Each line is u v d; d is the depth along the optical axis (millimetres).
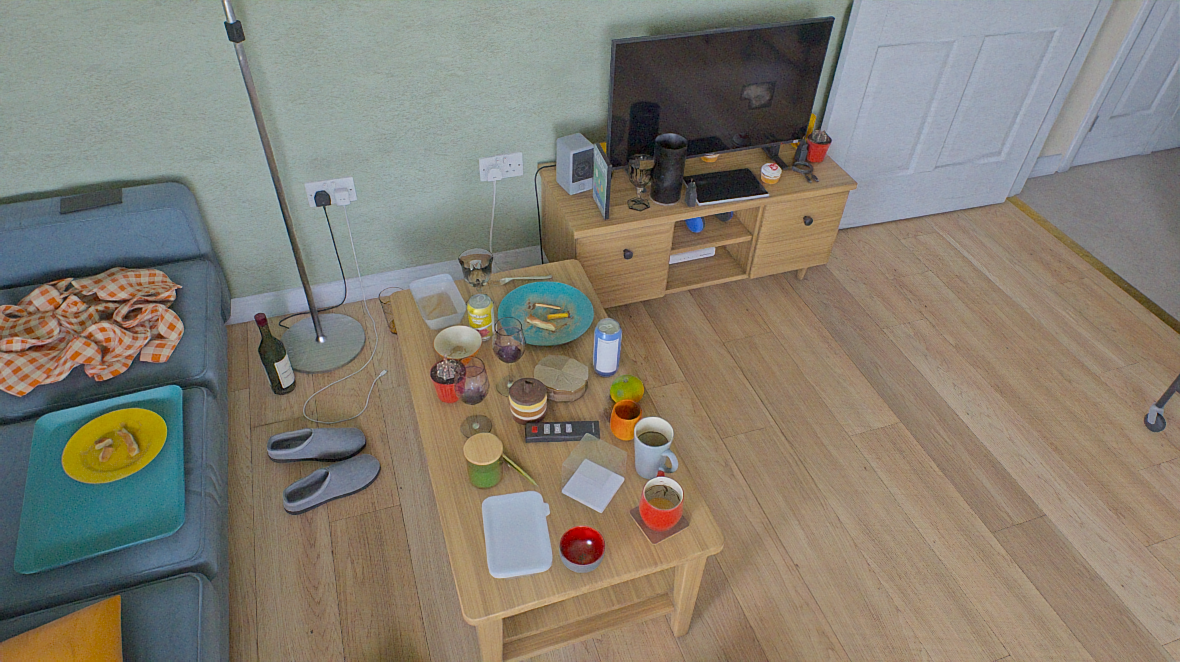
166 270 2148
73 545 1519
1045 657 1888
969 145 3066
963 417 2449
